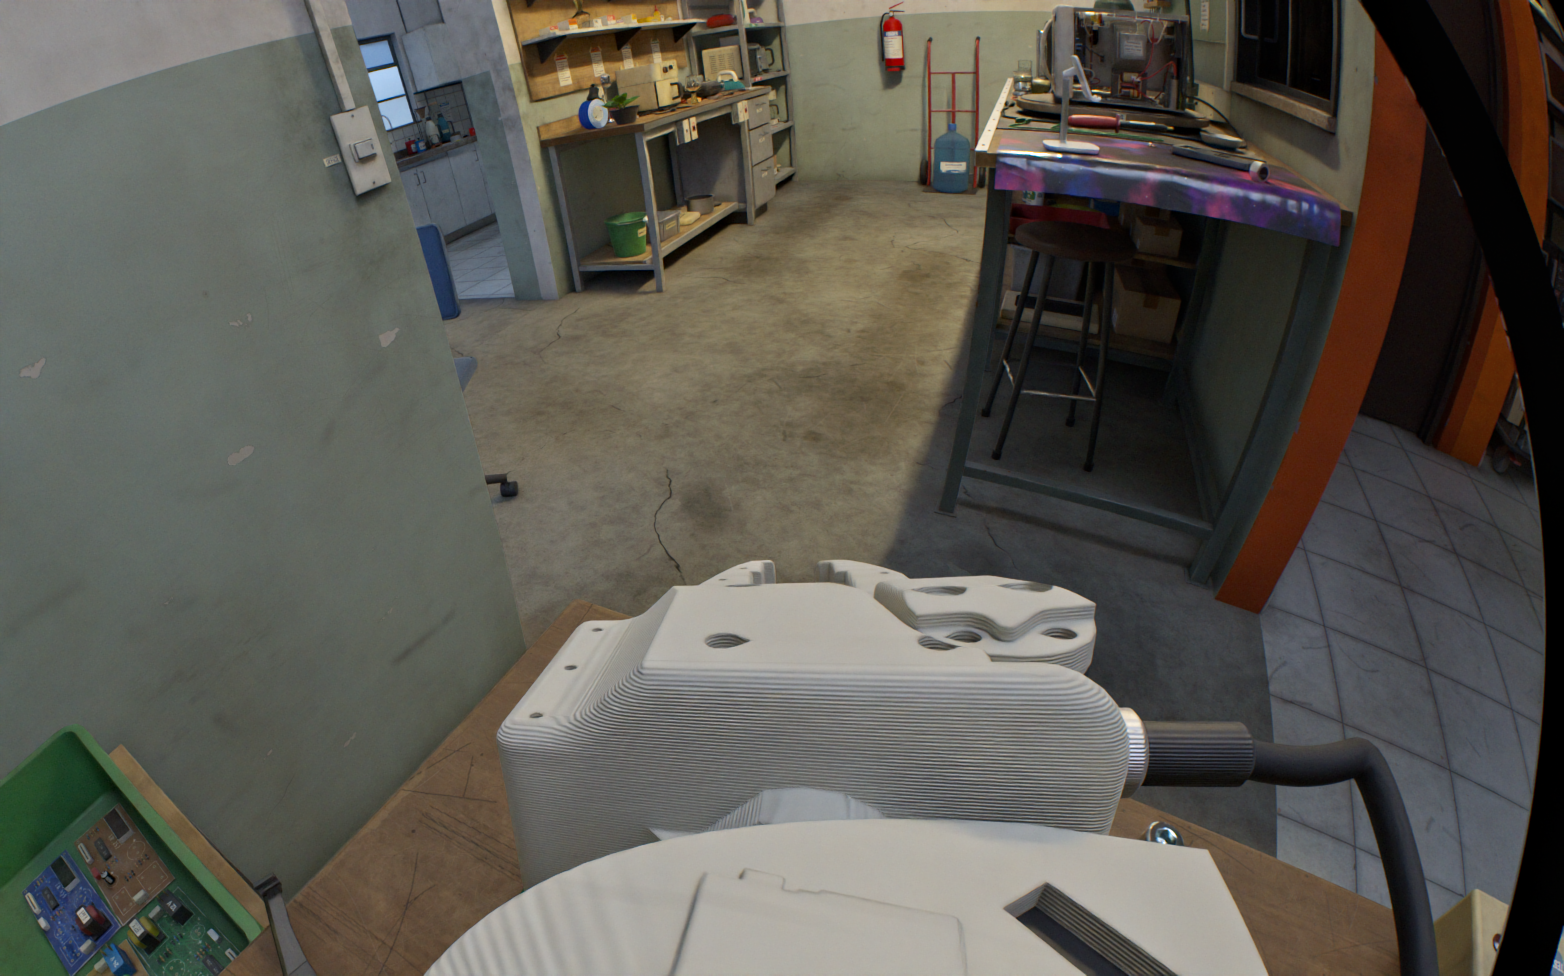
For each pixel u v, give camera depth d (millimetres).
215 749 1019
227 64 677
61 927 641
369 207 893
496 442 2408
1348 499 885
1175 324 1465
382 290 961
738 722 58
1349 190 392
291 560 1011
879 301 2443
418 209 5320
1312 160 491
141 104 633
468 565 1319
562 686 80
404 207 934
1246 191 543
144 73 619
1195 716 827
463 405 1165
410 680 1304
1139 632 995
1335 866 519
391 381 1033
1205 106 933
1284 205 496
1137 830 183
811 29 3655
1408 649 599
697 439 2027
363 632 1170
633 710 64
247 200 767
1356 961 99
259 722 1066
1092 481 1323
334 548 1063
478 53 2747
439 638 1327
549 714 74
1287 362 638
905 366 1996
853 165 4174
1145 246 1237
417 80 5309
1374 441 924
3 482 684
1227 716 791
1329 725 653
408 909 280
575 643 92
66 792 745
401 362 1034
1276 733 714
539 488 2085
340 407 981
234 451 882
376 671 1226
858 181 4189
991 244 996
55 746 723
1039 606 51
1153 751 50
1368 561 765
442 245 1728
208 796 1038
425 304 1028
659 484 1906
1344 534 843
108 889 663
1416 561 671
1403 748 521
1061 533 1252
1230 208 577
